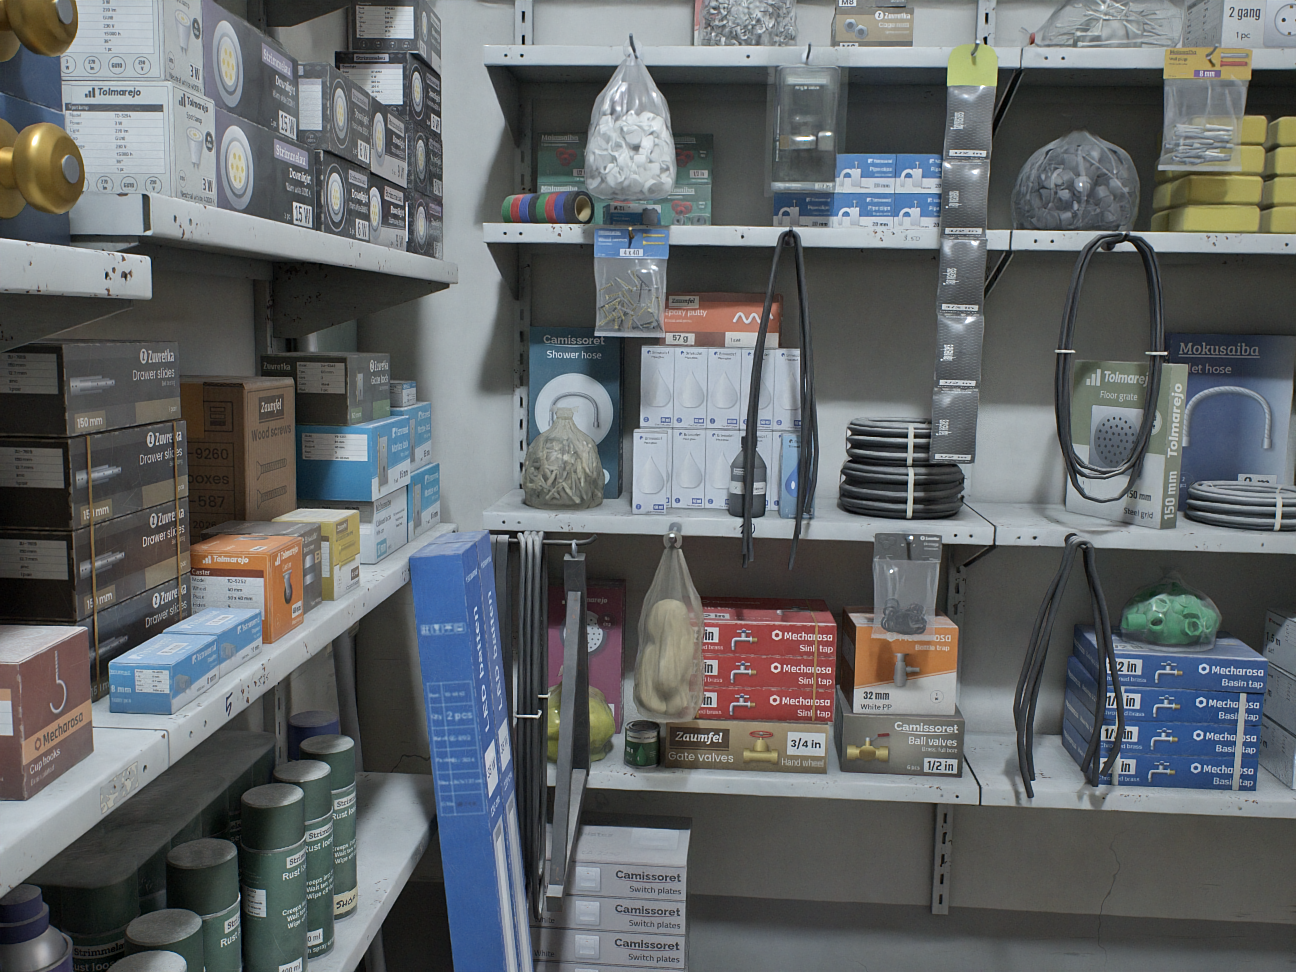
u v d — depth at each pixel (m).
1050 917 2.278
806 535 1.915
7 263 0.675
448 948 2.368
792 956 2.322
